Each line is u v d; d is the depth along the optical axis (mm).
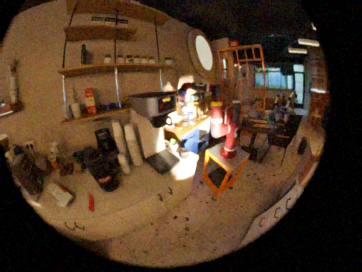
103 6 605
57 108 554
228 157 727
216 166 1313
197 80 1974
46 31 313
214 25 1984
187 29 1744
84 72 676
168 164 646
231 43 1873
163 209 541
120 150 681
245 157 630
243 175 861
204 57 1994
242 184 709
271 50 2232
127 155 710
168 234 290
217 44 2403
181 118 1675
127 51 1005
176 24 1516
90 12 607
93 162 360
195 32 1757
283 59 1933
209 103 2097
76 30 471
